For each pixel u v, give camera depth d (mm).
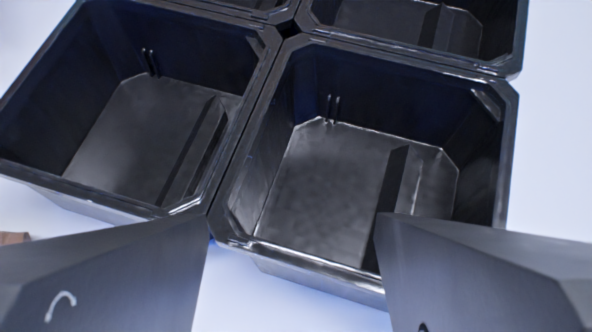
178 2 236
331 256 228
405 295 99
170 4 236
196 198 181
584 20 307
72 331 51
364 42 222
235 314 218
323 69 234
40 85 222
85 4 237
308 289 223
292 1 236
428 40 287
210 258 231
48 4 320
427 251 83
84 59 247
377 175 250
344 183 248
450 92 220
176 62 269
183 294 103
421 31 300
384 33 300
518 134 264
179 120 269
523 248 61
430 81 218
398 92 231
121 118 270
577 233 235
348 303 219
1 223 241
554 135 264
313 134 263
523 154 258
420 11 310
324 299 221
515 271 50
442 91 221
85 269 54
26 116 218
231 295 222
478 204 199
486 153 210
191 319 111
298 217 239
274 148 233
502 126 198
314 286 214
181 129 266
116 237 77
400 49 219
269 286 224
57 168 247
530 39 299
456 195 241
